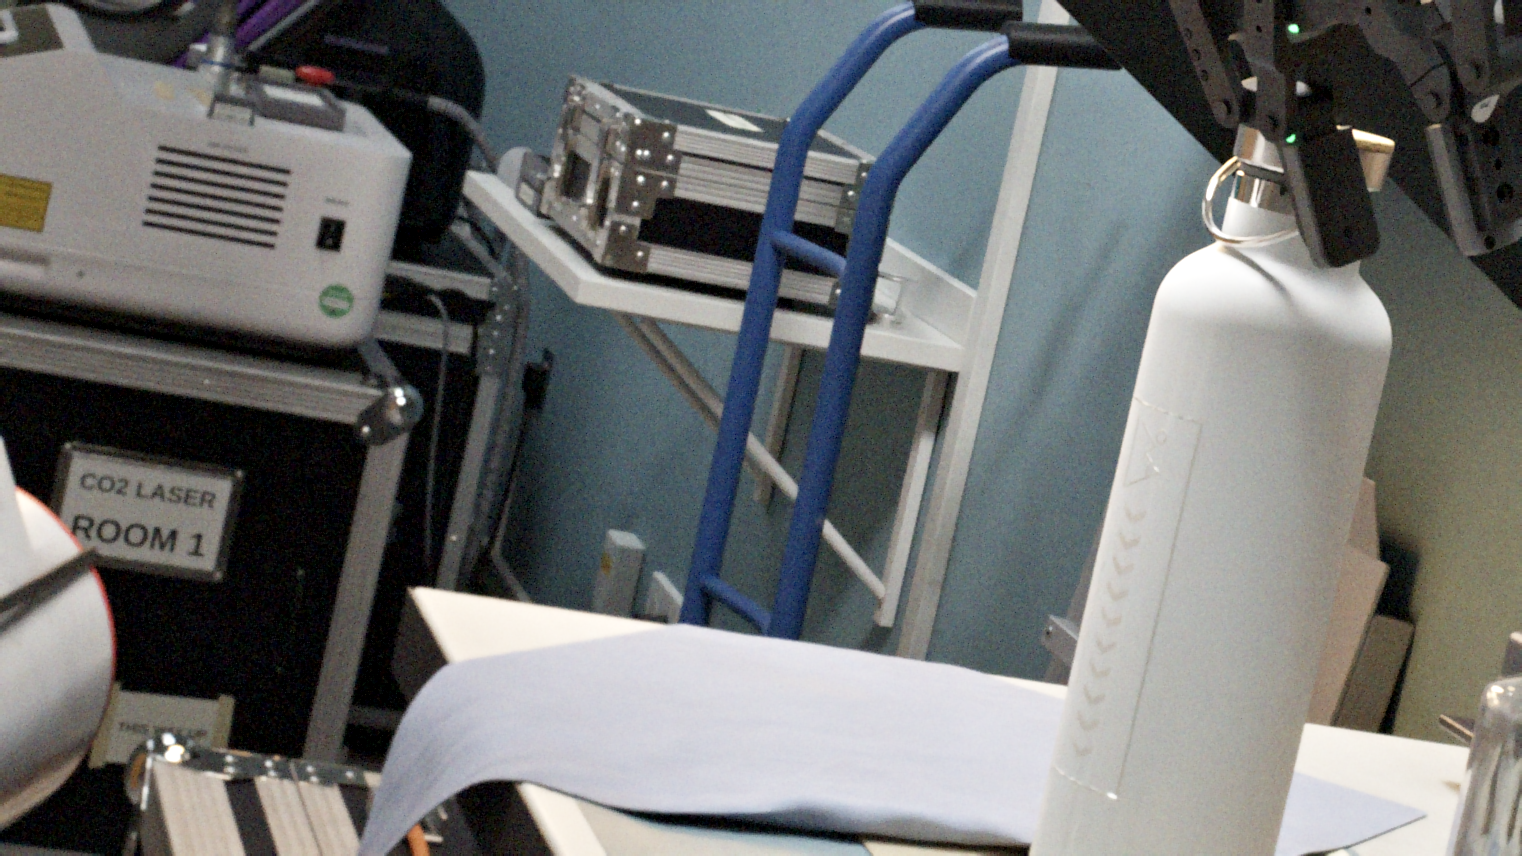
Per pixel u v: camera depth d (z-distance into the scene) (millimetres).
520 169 3688
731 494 3134
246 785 2087
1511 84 1070
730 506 3137
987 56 2862
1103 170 3124
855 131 3866
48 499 3800
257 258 3885
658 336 3324
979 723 1478
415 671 1458
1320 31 1125
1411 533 2429
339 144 3902
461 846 2063
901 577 3419
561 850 1185
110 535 3822
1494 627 2293
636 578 4374
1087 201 3147
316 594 3897
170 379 3820
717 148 3261
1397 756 1611
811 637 3668
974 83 2862
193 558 3851
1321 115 1132
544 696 1365
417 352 4739
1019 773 1411
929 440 3410
